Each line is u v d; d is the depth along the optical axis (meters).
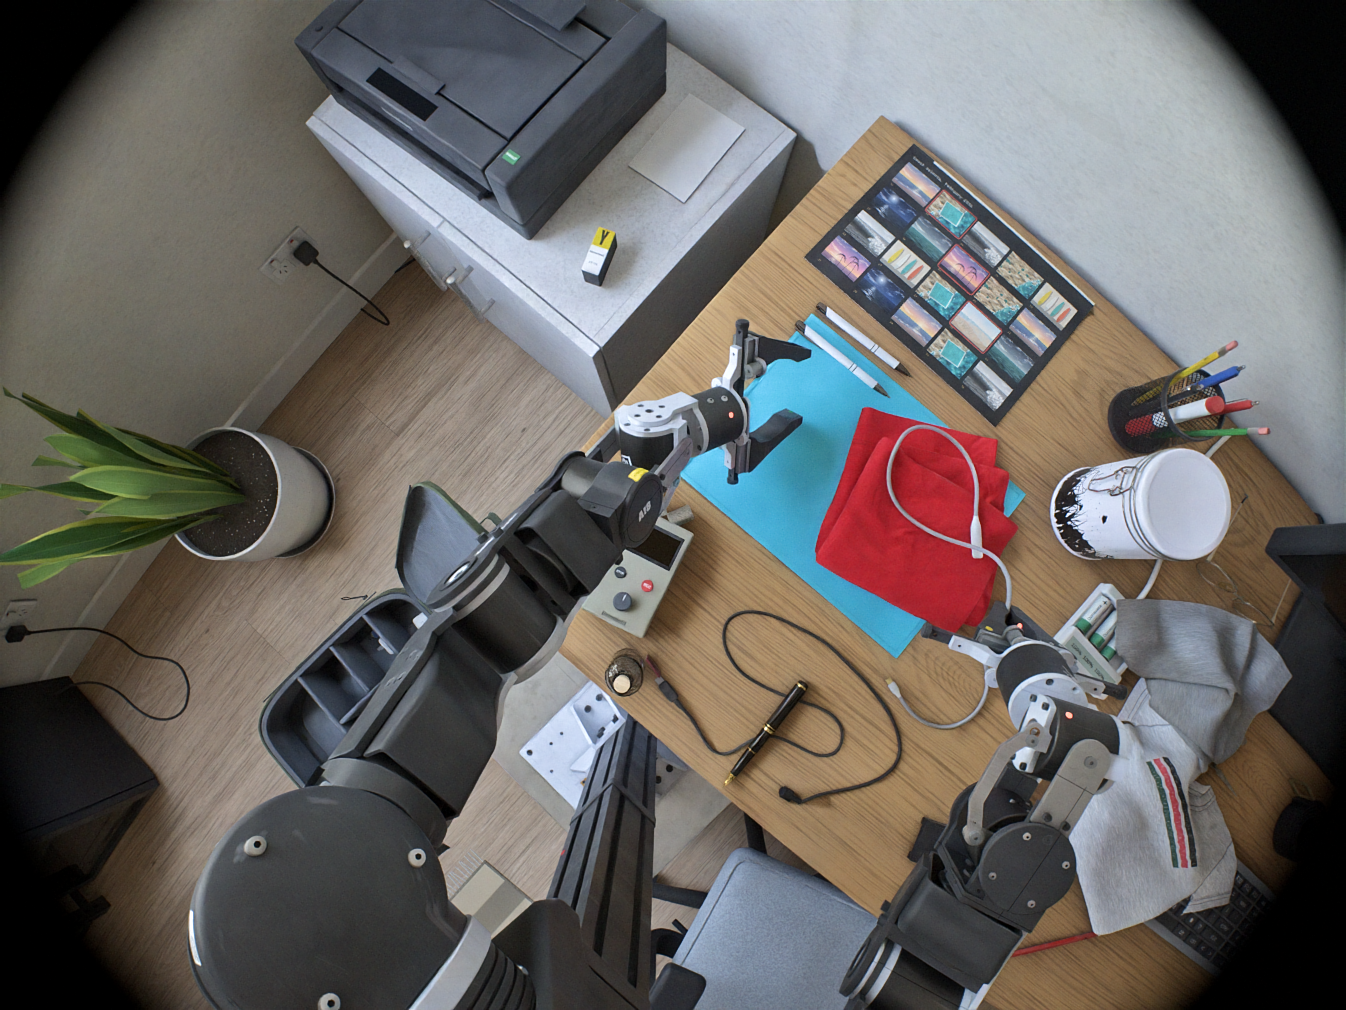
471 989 0.243
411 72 0.739
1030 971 0.665
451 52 0.745
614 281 0.870
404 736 0.310
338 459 1.457
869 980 0.407
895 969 0.409
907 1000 0.397
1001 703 0.689
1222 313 0.632
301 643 1.425
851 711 0.689
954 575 0.679
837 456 0.709
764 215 1.081
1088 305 0.722
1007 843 0.376
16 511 0.996
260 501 1.221
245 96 0.873
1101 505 0.615
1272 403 0.666
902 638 0.693
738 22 0.798
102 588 1.339
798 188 1.032
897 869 0.676
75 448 0.825
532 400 1.467
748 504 0.705
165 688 1.415
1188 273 0.628
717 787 0.683
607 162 0.884
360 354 1.476
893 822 0.680
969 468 0.692
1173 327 0.703
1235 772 0.681
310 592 1.434
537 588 0.474
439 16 0.750
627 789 0.653
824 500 0.705
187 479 1.022
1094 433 0.713
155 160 0.822
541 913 0.315
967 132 0.699
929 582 0.677
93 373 0.978
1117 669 0.685
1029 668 0.457
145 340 1.032
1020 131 0.646
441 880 0.273
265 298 1.218
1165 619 0.694
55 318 0.846
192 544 1.216
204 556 1.190
